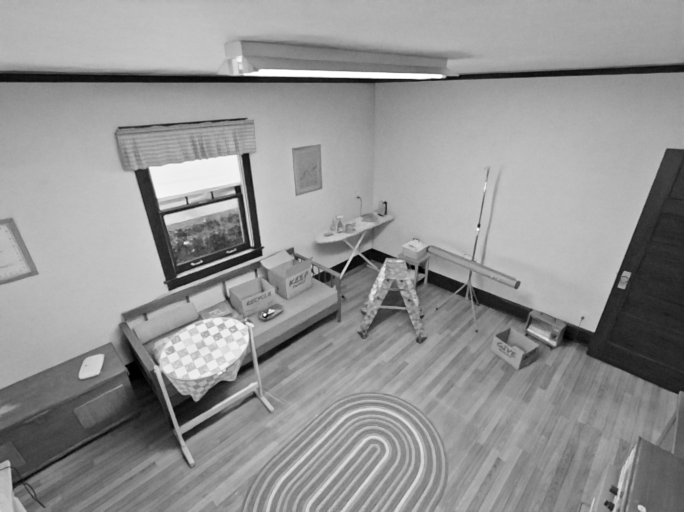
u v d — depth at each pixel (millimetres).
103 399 2564
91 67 1937
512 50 1438
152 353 2852
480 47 1311
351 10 664
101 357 2682
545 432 2646
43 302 2537
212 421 2782
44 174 2326
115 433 2698
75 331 2746
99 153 2508
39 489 2323
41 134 2255
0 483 1642
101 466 2460
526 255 3662
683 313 2748
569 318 3555
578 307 3458
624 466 1356
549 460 2447
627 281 2947
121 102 2511
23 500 2262
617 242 3049
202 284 3366
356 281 4779
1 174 2178
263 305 3378
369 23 797
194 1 578
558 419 2747
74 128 2366
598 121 2871
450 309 4137
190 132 2845
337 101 3966
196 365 2299
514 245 3720
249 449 2559
